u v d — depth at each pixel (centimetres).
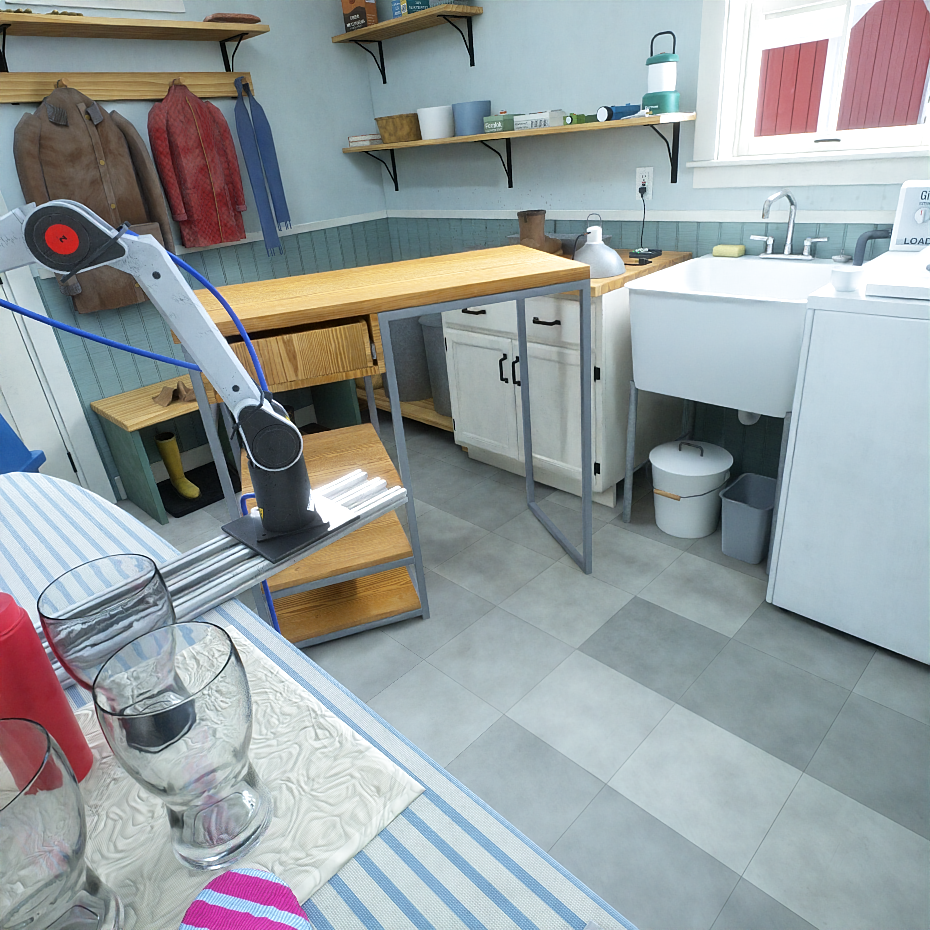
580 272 172.2
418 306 162.9
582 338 180.8
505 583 215.2
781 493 175.6
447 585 216.9
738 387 190.9
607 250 219.0
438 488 278.3
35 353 257.7
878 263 175.7
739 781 144.3
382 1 304.3
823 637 181.0
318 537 81.1
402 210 345.6
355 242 346.8
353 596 205.3
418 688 177.0
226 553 80.5
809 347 156.9
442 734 162.6
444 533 245.9
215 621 72.1
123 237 63.9
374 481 94.5
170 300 67.6
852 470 160.3
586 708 166.0
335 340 159.4
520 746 157.4
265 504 80.6
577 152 262.7
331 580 186.2
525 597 207.8
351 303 157.4
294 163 312.2
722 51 211.7
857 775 143.2
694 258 245.0
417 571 194.0
